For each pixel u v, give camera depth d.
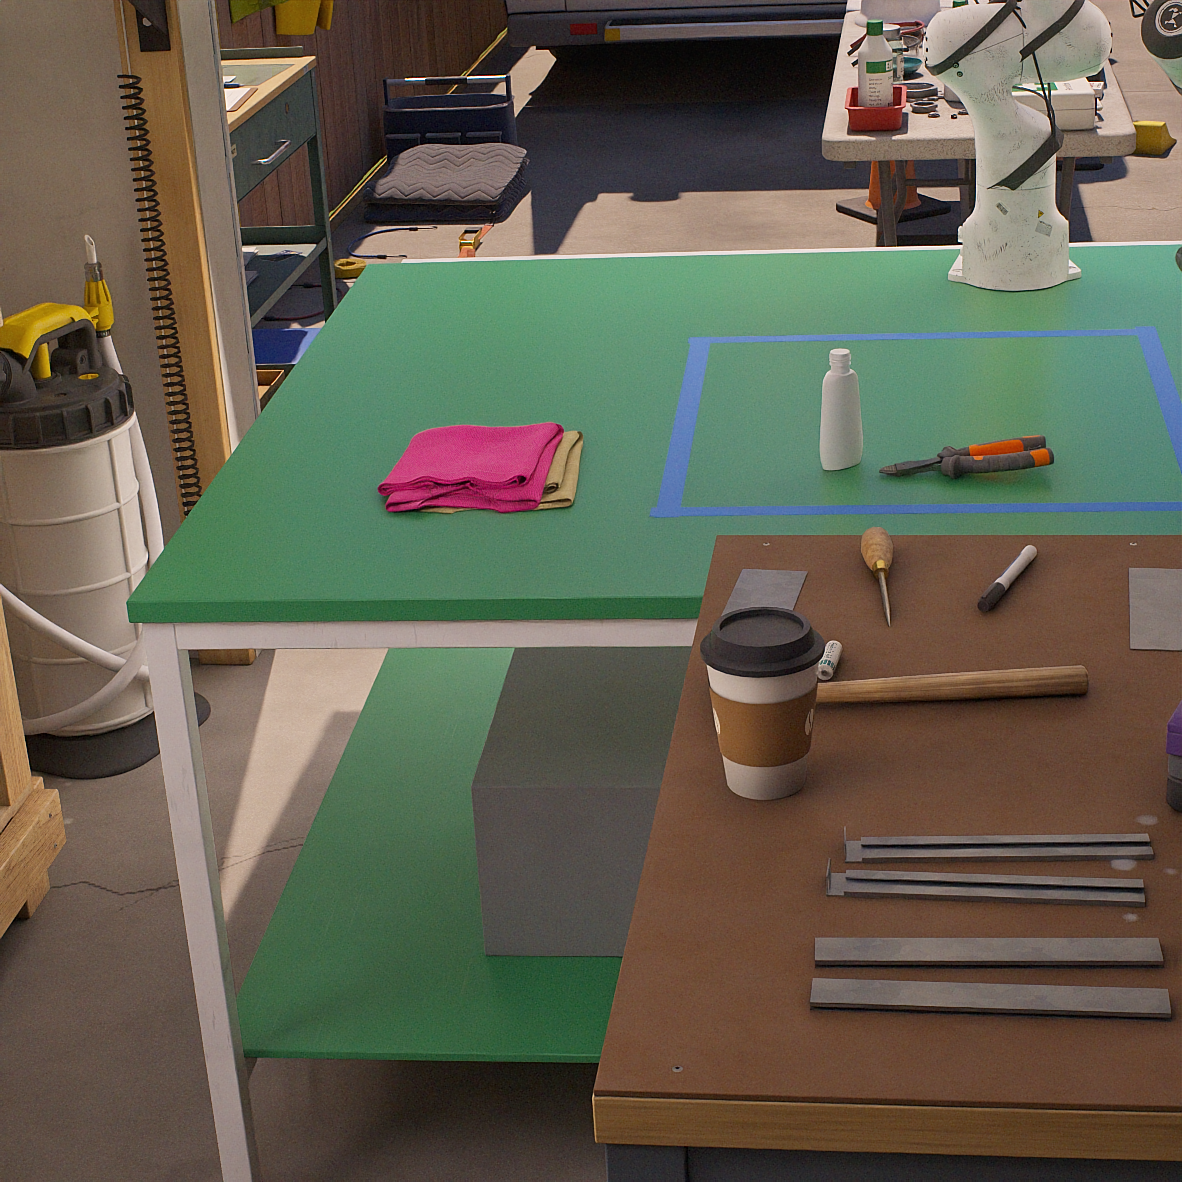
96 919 3.381
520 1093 2.931
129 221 3.903
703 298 3.294
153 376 4.010
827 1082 1.396
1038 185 3.206
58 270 3.955
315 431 2.848
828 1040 1.437
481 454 2.692
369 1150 2.837
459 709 3.437
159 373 4.007
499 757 2.777
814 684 1.706
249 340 4.155
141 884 3.469
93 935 3.340
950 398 2.835
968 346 3.023
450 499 2.586
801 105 8.456
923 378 2.911
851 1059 1.417
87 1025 3.124
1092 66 3.150
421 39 8.431
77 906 3.419
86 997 3.189
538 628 2.360
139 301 3.958
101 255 3.934
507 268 3.499
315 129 5.026
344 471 2.709
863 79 4.552
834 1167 1.414
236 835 3.595
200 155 3.865
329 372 3.067
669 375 2.977
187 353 3.953
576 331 3.178
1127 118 4.561
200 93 3.862
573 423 2.823
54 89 3.828
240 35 6.204
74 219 3.914
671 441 2.743
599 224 6.990
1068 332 3.057
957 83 3.167
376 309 3.332
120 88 3.660
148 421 4.045
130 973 3.240
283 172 6.625
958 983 1.476
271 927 2.892
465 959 2.800
